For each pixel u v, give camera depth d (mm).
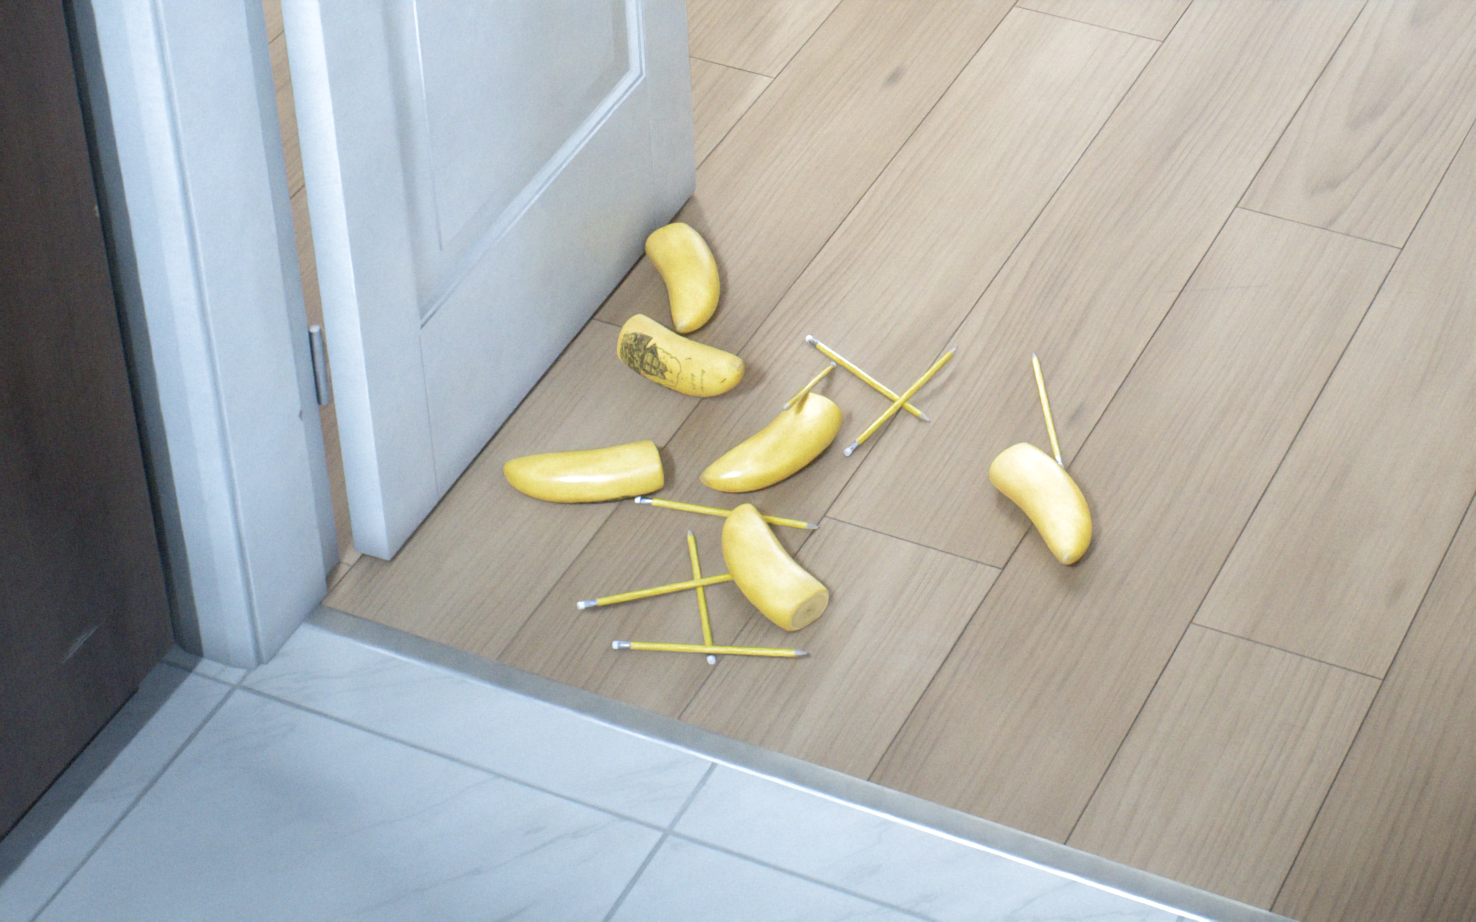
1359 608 3387
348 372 3304
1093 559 3444
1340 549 3456
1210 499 3516
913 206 3920
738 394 3650
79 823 3155
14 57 2800
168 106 2959
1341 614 3380
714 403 3638
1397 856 3124
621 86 3705
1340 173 3972
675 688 3296
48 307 2923
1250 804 3176
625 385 3662
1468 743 3239
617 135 3705
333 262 3232
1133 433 3600
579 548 3456
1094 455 3571
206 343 3101
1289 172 3973
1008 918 3065
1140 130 4040
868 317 3756
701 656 3332
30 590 2995
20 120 2827
